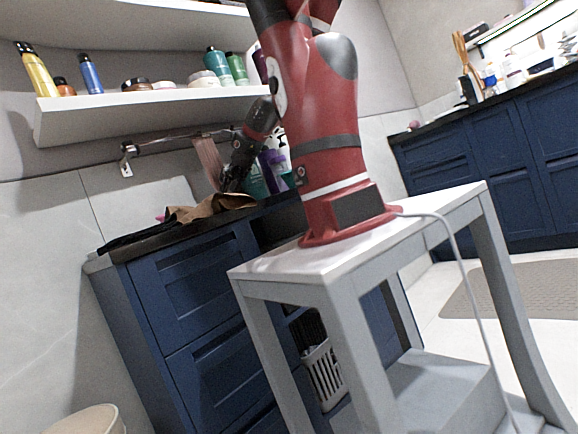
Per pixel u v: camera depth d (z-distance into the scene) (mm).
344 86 563
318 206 581
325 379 1003
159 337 701
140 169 1119
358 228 533
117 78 1136
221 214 842
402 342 875
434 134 2003
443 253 2223
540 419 619
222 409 756
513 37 2046
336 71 562
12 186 882
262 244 1363
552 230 1701
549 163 1635
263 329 648
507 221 1851
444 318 1514
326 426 936
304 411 668
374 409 397
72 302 917
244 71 1347
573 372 971
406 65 2562
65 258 928
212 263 814
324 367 1108
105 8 941
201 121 1270
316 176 571
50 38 987
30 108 952
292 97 578
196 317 762
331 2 948
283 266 503
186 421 699
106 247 786
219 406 753
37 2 874
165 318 717
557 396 624
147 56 1225
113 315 852
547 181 1655
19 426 820
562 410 620
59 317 890
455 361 698
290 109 583
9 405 814
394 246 460
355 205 561
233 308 825
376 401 401
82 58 909
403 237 469
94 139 1045
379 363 412
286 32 578
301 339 1396
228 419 759
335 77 560
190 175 1232
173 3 1050
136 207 1086
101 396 914
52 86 837
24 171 912
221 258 831
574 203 1612
